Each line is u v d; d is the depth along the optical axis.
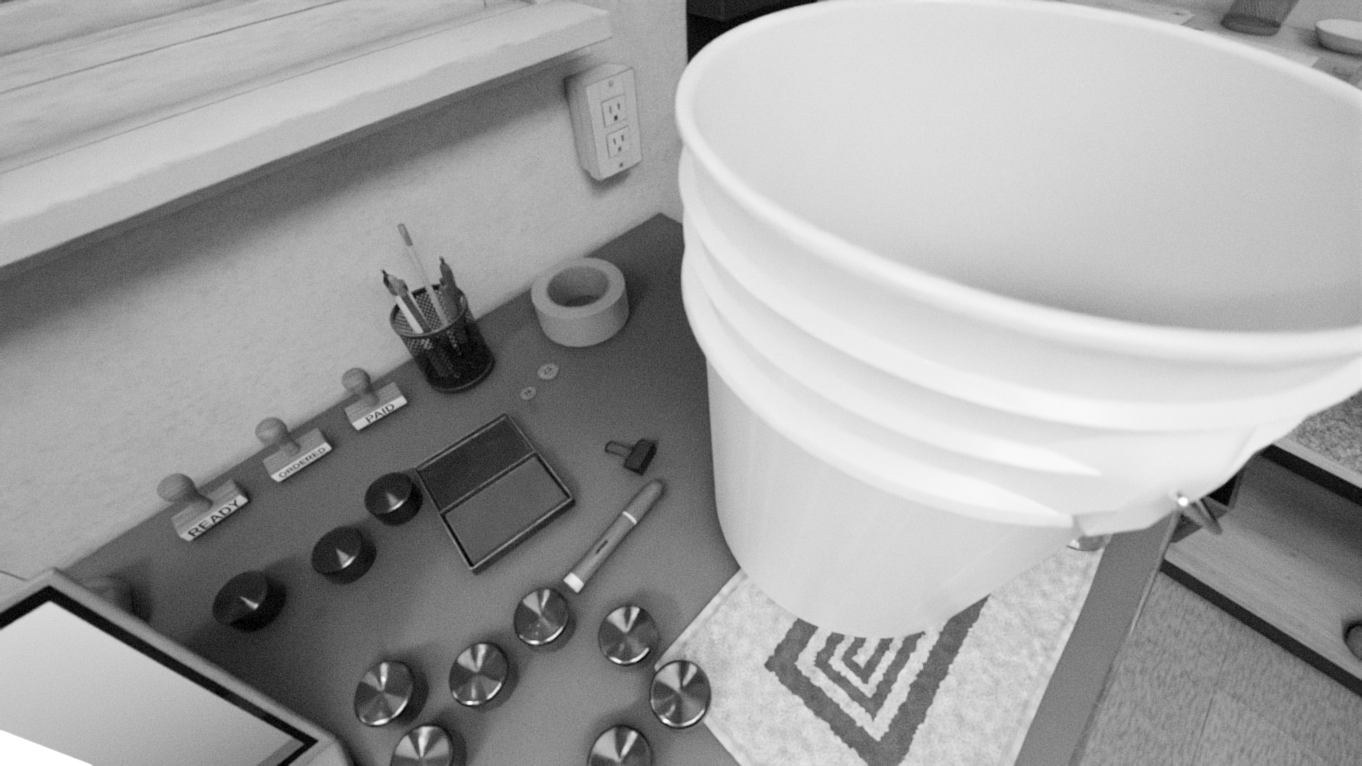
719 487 0.414
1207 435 0.161
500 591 0.454
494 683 0.382
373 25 0.461
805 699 0.391
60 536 0.466
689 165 0.244
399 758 0.353
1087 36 0.293
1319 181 0.222
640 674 0.409
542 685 0.406
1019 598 0.432
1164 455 0.159
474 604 0.447
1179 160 0.284
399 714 0.372
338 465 0.541
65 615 0.247
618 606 0.444
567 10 0.503
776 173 0.360
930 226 0.415
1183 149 0.280
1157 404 0.147
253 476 0.535
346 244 0.520
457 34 0.469
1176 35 0.266
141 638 0.272
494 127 0.567
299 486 0.526
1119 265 0.329
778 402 0.224
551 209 0.683
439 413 0.582
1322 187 0.220
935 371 0.159
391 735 0.385
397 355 0.632
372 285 0.563
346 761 0.364
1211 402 0.146
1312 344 0.119
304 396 0.572
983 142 0.358
